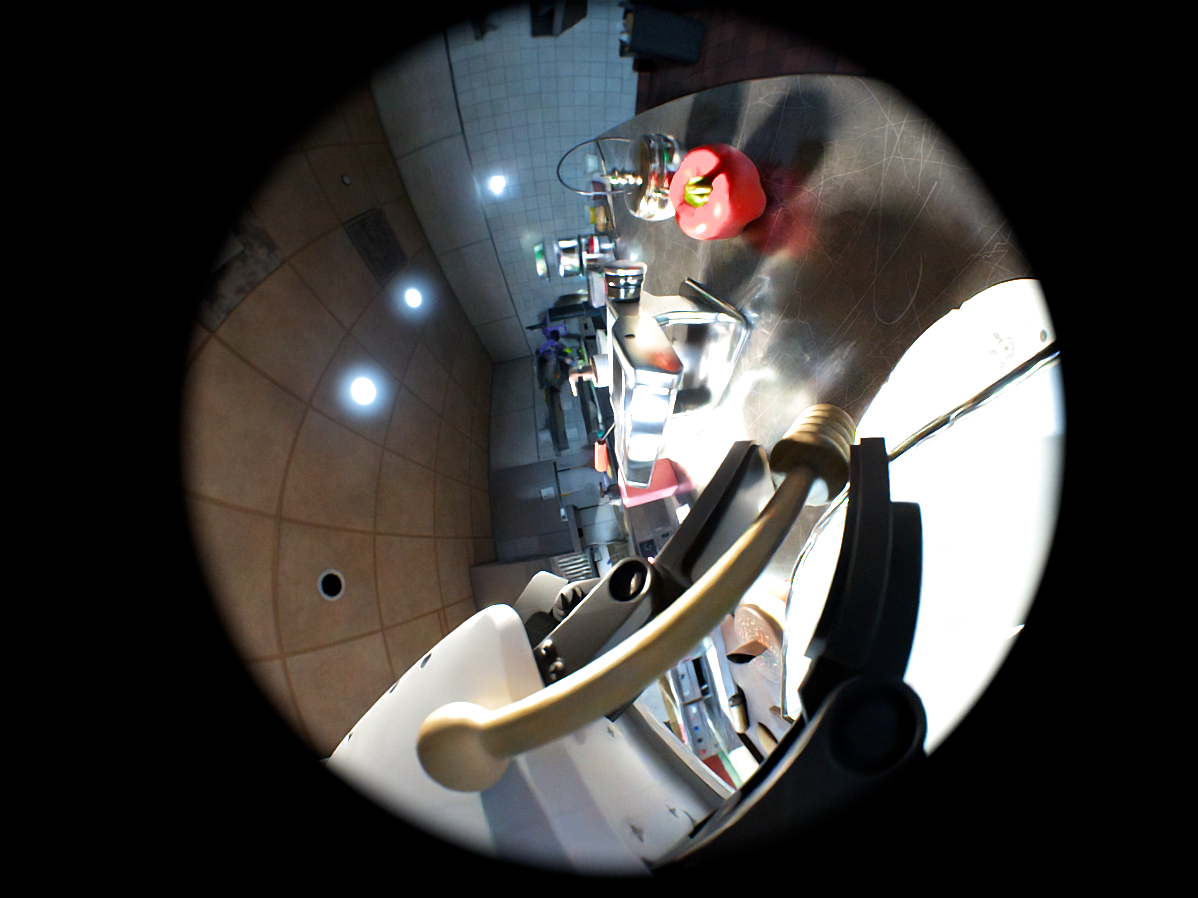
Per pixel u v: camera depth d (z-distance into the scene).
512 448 2.881
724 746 0.755
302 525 0.359
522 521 2.469
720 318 0.209
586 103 0.689
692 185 0.087
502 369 3.497
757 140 0.068
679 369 0.133
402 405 1.277
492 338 3.044
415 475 1.320
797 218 0.086
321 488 0.515
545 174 1.286
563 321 2.449
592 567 2.162
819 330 0.111
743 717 0.197
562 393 3.312
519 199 1.451
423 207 1.080
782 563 0.183
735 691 0.260
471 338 2.684
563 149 1.088
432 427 1.657
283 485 0.305
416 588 0.956
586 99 0.651
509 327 2.980
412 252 1.218
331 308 0.552
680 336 0.309
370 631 0.481
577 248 0.615
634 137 0.197
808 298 0.110
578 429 3.058
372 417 0.957
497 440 2.919
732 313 0.189
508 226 1.684
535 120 0.750
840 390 0.108
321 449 0.550
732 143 0.086
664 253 0.283
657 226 0.270
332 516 0.544
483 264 1.978
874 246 0.051
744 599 0.257
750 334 0.182
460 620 1.218
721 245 0.171
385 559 0.808
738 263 0.161
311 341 0.461
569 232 1.973
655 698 1.552
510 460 2.804
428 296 1.601
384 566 0.780
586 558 2.192
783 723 0.096
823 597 0.069
